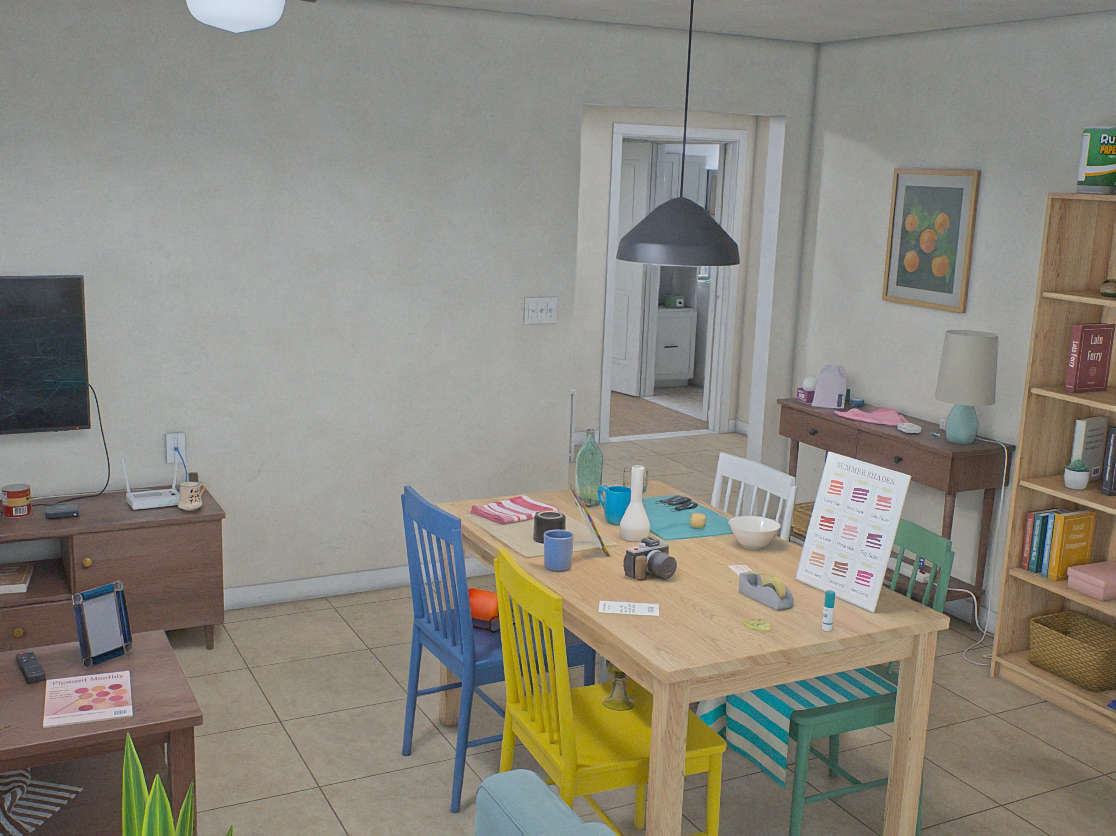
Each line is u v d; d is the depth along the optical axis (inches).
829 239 221.92
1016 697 168.94
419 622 141.87
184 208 175.40
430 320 196.88
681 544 137.33
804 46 219.83
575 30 198.20
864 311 214.72
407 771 142.46
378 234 189.79
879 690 127.46
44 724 113.41
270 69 176.99
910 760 120.25
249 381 185.09
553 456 213.06
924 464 185.78
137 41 167.90
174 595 169.02
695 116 307.81
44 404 167.82
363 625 186.42
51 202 167.05
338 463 194.59
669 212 123.29
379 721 154.85
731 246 123.08
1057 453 171.67
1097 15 168.04
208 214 177.15
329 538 196.55
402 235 191.66
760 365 233.05
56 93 164.54
